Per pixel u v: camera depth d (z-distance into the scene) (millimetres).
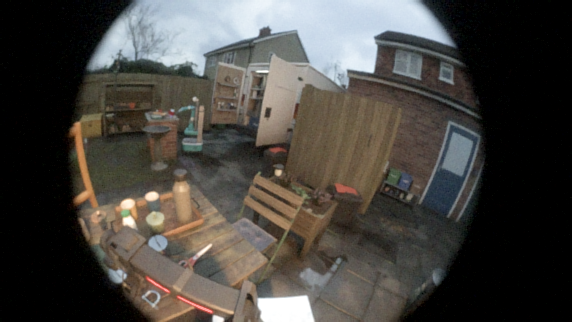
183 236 616
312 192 1618
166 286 154
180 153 3168
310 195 1596
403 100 2923
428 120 2588
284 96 2898
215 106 3770
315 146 2721
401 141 3093
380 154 1960
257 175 1232
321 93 2525
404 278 1097
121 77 3123
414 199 2946
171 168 2506
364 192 2160
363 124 2097
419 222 2147
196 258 521
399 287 1000
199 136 3267
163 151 2642
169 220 661
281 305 479
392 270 1237
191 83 4215
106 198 1306
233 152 3887
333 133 2459
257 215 1711
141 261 163
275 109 2838
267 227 1784
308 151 2835
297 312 452
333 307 901
